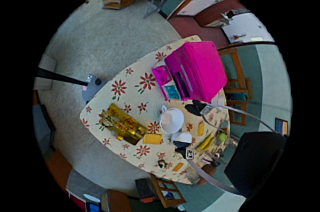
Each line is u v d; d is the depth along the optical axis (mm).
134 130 235
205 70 143
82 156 718
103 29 616
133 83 273
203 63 139
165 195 915
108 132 256
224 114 581
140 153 318
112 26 663
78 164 656
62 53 354
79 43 496
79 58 579
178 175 458
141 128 285
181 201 387
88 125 219
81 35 457
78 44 493
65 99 569
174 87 221
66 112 592
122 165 1025
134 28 814
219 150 679
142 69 278
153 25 911
